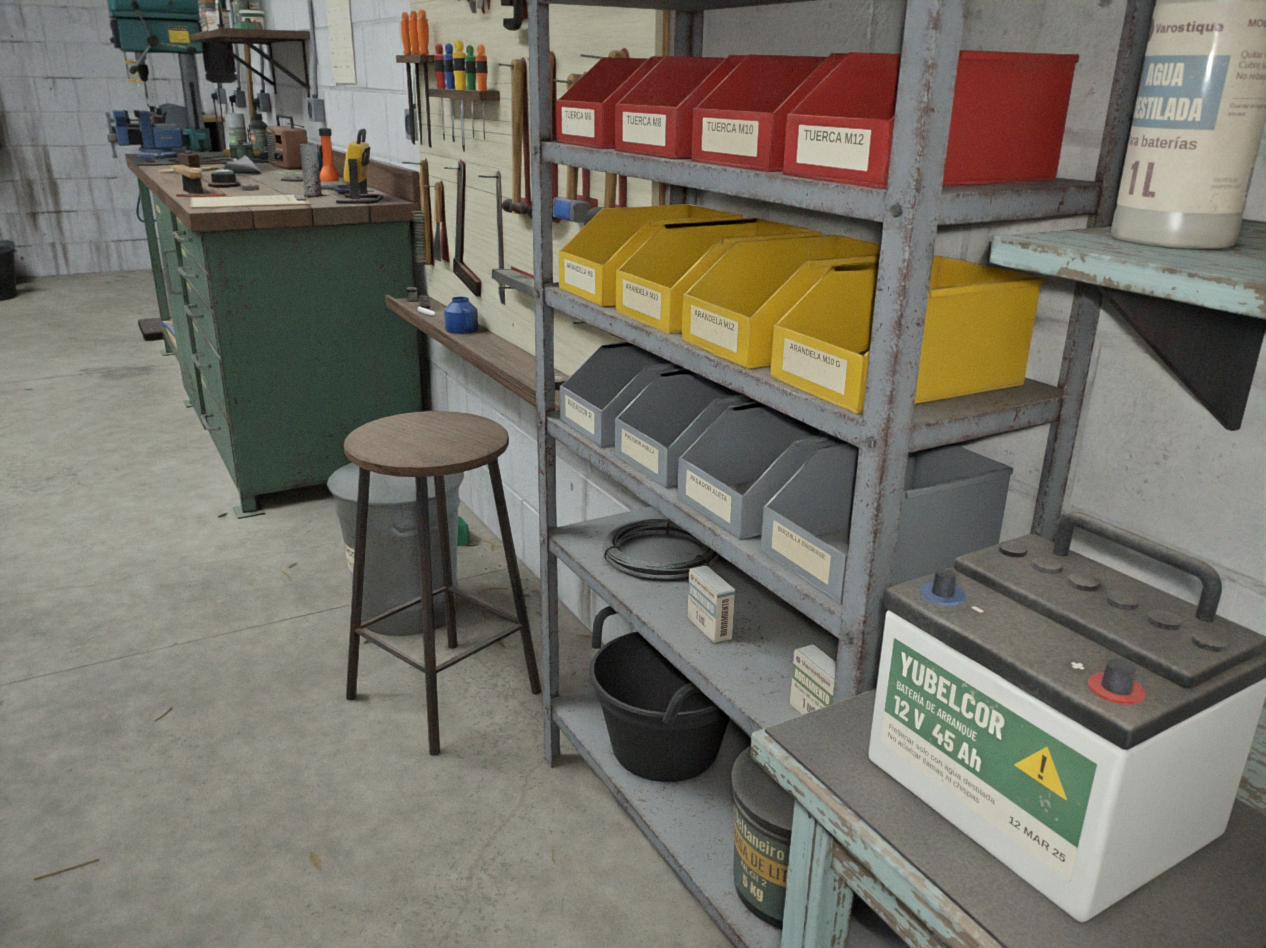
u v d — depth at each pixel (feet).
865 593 3.318
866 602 3.327
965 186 3.114
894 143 2.860
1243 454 3.122
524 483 8.599
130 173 21.196
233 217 8.838
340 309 9.660
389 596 7.628
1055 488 3.638
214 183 10.598
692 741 5.368
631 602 5.014
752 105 3.936
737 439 4.479
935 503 3.616
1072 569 2.549
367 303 9.770
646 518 5.973
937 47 2.697
